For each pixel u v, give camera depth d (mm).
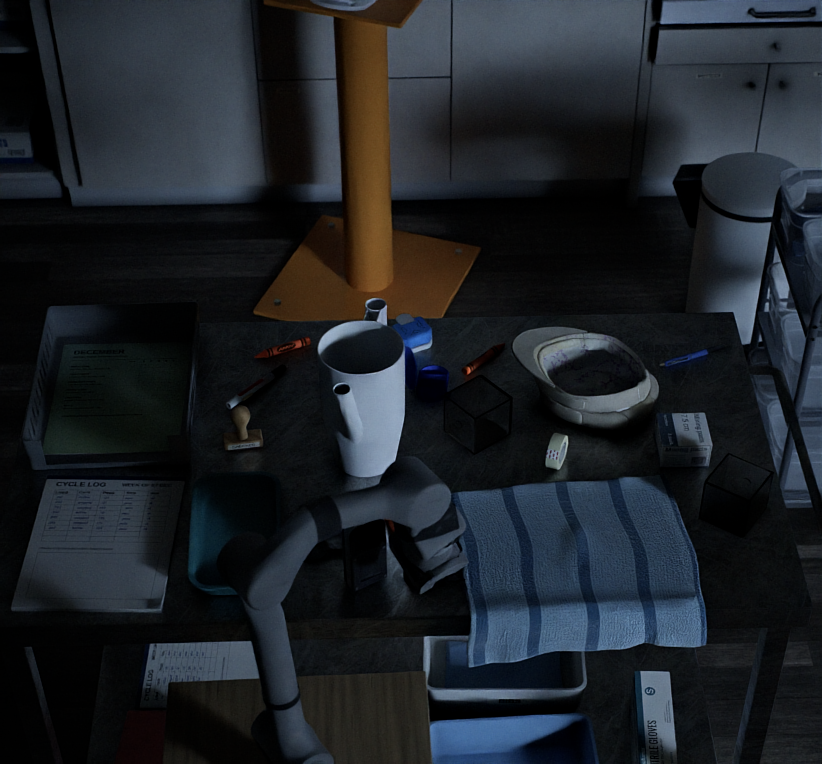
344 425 2388
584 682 3012
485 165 4512
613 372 2669
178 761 2236
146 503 2456
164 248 4495
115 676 3133
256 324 2783
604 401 2547
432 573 2128
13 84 4704
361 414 2393
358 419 2373
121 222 4585
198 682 2337
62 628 2293
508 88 4345
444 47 4254
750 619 2328
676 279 4390
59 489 2479
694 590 2328
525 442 2565
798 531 3699
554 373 2661
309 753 2076
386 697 2317
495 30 4225
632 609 2304
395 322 2787
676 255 4469
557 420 2603
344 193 4147
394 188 4636
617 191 4668
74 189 4602
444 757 2989
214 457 2541
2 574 2360
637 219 4594
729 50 4251
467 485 2495
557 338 2645
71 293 4347
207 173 4500
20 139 4532
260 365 2703
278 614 1920
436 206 4642
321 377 2392
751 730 2565
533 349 2622
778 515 2447
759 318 3625
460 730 2959
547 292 4348
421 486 1917
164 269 4424
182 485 2485
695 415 2535
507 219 4595
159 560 2370
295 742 2076
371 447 2447
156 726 2965
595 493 2475
